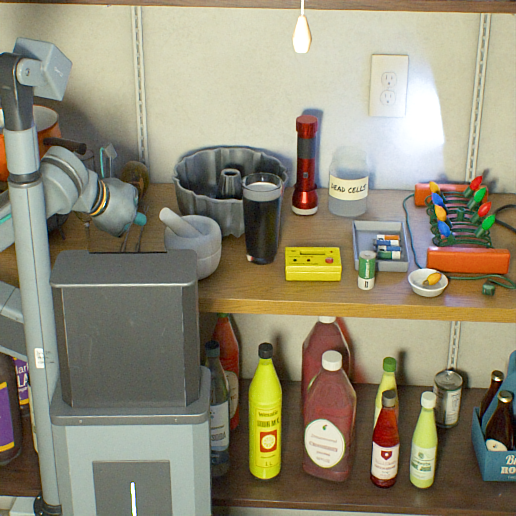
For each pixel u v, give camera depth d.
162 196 2.242
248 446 2.286
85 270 1.374
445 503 2.128
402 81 2.179
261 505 2.138
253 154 2.199
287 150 2.268
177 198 2.095
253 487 2.168
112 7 2.154
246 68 2.193
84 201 1.613
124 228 1.705
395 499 2.138
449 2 1.750
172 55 2.191
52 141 1.944
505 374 2.482
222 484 2.176
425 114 2.214
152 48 2.187
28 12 2.169
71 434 1.427
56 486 1.640
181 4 1.779
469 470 2.219
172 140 2.274
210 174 2.216
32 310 1.501
